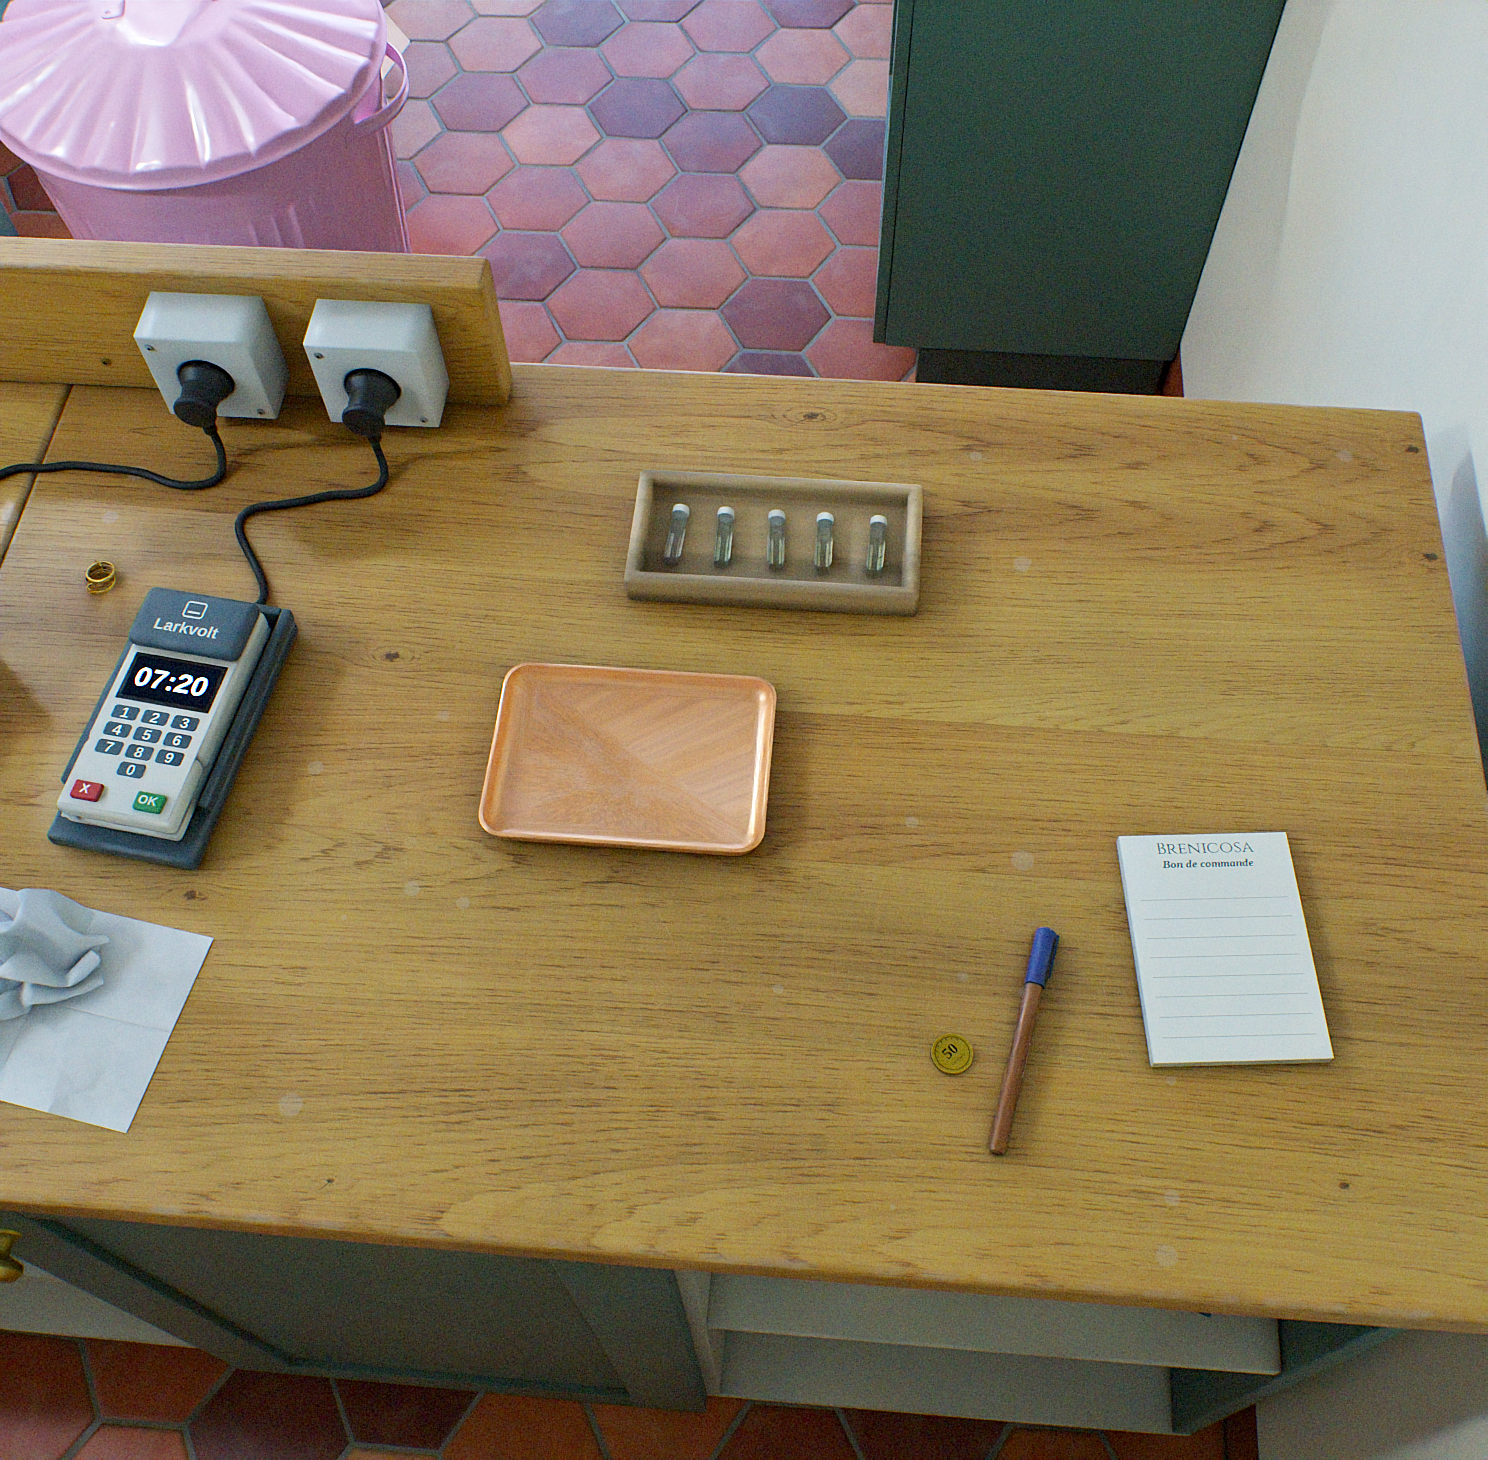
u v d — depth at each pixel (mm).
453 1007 947
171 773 986
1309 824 999
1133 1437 1659
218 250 1100
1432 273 1279
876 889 981
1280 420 1167
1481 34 1202
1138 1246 869
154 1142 908
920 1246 872
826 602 1076
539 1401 1688
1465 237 1212
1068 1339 1240
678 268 2543
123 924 977
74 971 946
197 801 998
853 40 2828
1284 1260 864
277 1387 1699
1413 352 1312
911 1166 894
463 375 1159
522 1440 1668
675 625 1084
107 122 1792
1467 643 1161
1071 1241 871
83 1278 1183
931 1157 896
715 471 1152
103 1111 917
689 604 1092
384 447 1169
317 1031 941
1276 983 937
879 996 946
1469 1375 1069
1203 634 1073
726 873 989
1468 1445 1062
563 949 965
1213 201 2045
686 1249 873
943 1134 903
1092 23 1837
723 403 1185
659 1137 905
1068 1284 861
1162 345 2277
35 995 935
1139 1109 908
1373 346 1416
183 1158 903
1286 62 1775
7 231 2511
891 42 2478
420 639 1082
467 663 1071
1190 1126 903
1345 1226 873
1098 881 981
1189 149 1978
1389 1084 913
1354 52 1523
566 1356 1370
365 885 989
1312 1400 1388
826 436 1167
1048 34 1855
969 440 1162
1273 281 1776
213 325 1091
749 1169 895
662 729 1037
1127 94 1917
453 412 1185
